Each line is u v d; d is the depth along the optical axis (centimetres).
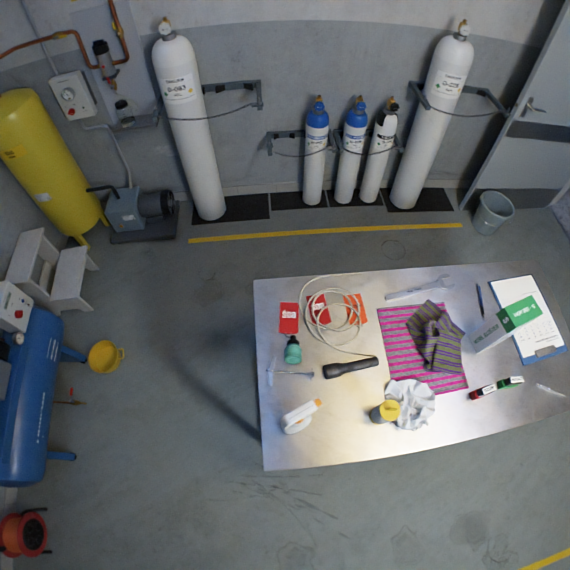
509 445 157.6
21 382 125.7
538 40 144.7
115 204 209.6
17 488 141.2
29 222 185.9
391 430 85.3
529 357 94.2
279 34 148.0
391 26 145.5
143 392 175.7
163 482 151.1
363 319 102.3
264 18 139.7
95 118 175.6
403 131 209.1
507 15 134.3
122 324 197.0
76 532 133.2
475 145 220.1
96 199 211.2
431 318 101.8
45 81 146.8
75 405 169.5
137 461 155.9
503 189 225.9
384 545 135.3
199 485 151.2
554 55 129.0
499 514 138.6
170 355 187.5
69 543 129.7
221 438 164.3
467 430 84.2
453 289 108.1
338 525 141.5
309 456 82.2
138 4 124.0
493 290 107.3
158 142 200.0
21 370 127.1
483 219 223.2
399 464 156.5
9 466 107.5
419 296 106.8
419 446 82.7
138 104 172.3
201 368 184.0
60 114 167.4
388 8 136.8
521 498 141.7
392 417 76.4
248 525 141.5
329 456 82.1
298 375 93.8
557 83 144.1
